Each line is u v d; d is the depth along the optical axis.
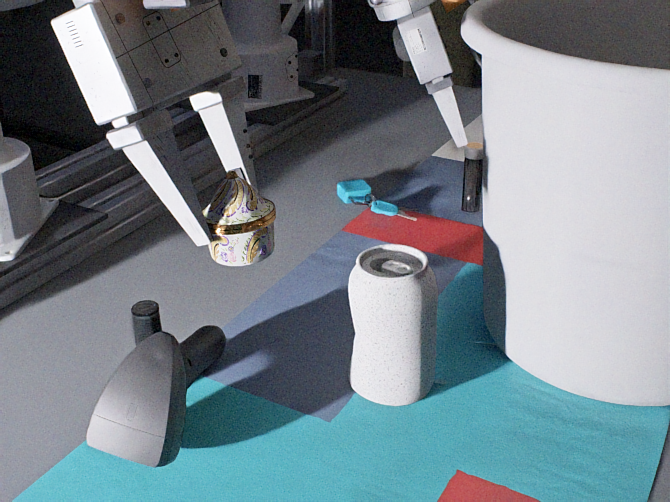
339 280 0.825
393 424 0.634
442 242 0.896
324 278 0.829
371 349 0.627
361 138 1.176
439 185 1.029
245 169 0.569
